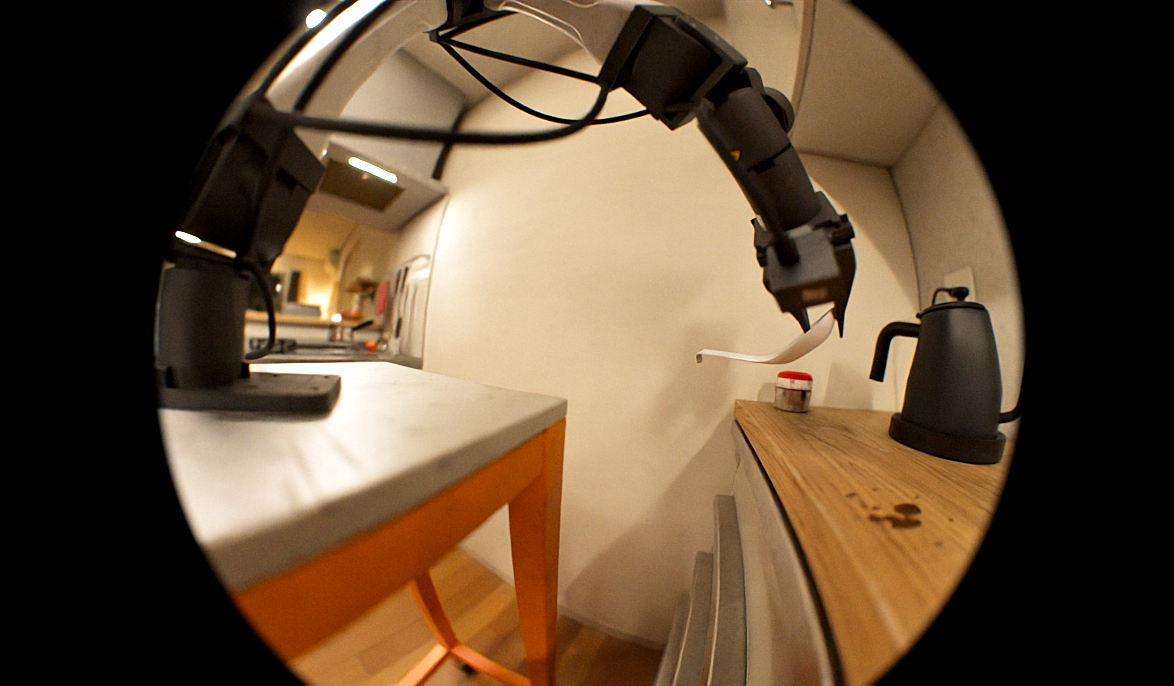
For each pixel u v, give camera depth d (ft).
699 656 0.493
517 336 2.074
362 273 5.184
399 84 1.631
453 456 0.262
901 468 0.247
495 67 2.221
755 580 0.486
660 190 1.532
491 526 2.274
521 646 1.320
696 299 1.438
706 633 0.613
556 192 1.946
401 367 0.836
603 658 1.261
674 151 1.470
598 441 1.715
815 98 0.552
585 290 1.788
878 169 0.705
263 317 1.608
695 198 1.422
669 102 0.388
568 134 0.288
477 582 2.076
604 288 1.721
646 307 1.584
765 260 0.494
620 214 1.672
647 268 1.582
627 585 1.549
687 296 1.464
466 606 1.668
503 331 2.154
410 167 2.217
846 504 0.222
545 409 0.528
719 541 0.821
